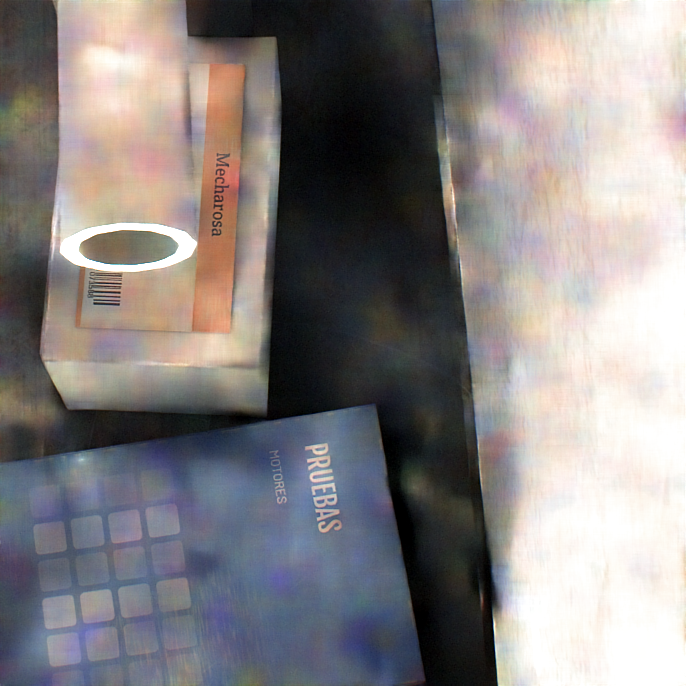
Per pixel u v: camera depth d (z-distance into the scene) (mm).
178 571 623
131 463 640
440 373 660
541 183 454
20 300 686
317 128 704
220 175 631
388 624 608
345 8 724
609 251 359
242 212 626
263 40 652
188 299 614
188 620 615
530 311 492
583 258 393
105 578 624
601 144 361
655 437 320
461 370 659
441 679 614
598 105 361
